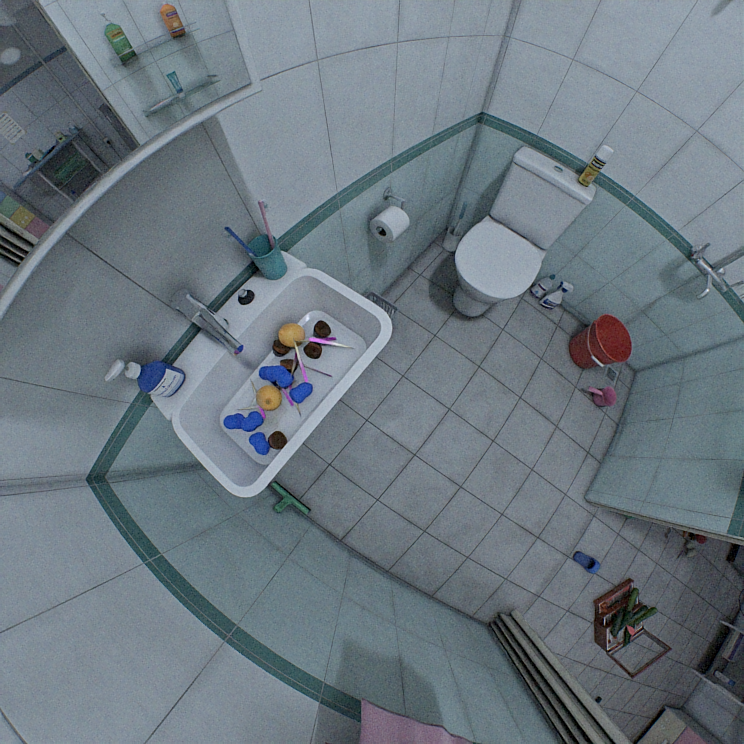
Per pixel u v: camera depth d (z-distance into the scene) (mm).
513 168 809
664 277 782
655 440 898
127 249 279
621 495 907
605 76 375
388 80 384
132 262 299
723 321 647
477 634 847
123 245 269
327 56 261
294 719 226
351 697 325
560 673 500
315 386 617
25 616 115
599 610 895
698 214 490
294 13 169
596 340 1102
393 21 254
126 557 340
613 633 751
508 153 876
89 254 231
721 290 542
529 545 1091
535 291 1407
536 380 1324
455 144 834
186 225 341
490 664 633
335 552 1009
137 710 118
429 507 1171
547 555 1066
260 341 582
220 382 545
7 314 164
